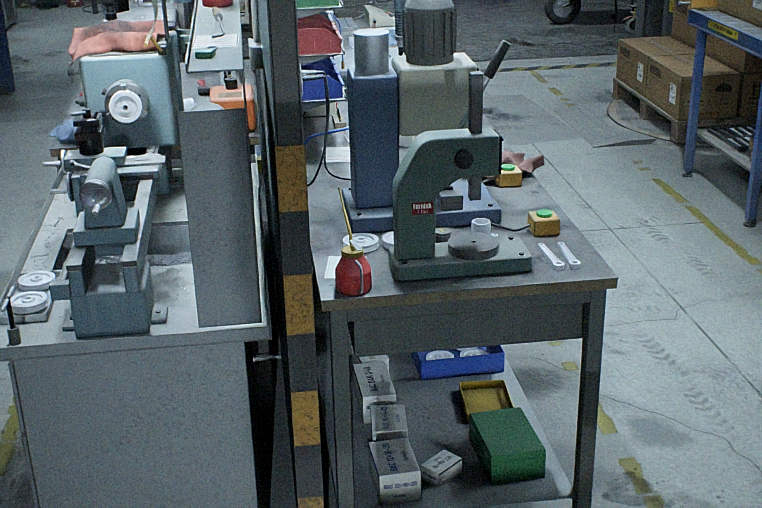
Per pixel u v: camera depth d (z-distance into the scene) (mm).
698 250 4720
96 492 2528
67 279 2400
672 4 7872
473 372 3297
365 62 2639
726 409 3494
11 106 7295
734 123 6061
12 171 5976
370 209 2771
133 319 2406
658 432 3376
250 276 2348
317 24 3246
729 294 4297
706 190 5435
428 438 2979
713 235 4877
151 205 2766
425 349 2550
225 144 2221
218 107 3368
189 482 2552
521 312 2545
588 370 2565
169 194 3301
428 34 2611
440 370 3274
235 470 2555
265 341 3894
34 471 2482
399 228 2432
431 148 2364
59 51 8932
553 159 5959
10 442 3406
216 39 2435
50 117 7011
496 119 6728
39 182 5788
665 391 3608
